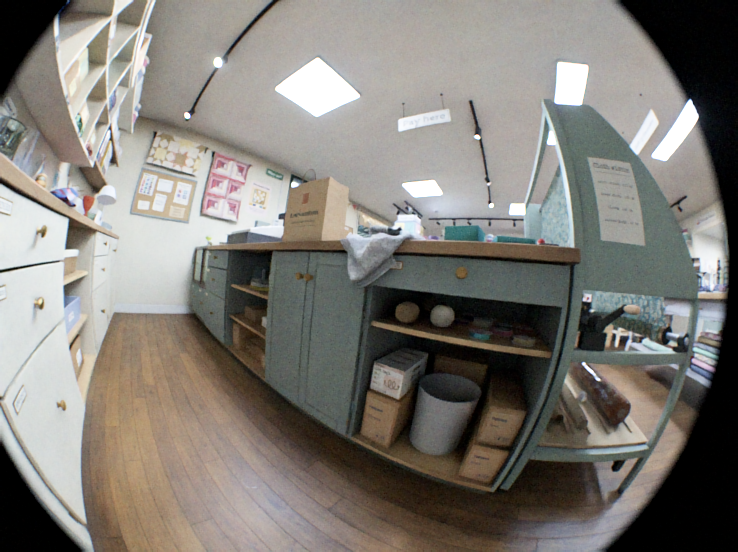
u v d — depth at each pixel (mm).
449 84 1301
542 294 403
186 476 388
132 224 1761
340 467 634
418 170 3087
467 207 4224
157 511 185
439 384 832
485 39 713
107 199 1008
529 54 642
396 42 990
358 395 744
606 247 329
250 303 1687
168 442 504
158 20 422
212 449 576
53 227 227
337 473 599
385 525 348
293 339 970
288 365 984
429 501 432
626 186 249
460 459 553
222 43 917
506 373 698
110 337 1076
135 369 878
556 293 377
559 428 405
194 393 917
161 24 475
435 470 518
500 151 2027
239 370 1341
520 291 443
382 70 1314
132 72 500
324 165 3329
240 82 1439
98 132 549
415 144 2401
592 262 366
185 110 1682
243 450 631
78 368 448
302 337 926
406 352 892
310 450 719
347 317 788
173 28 574
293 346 967
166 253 2165
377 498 473
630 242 259
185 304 2402
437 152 2473
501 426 444
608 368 1000
